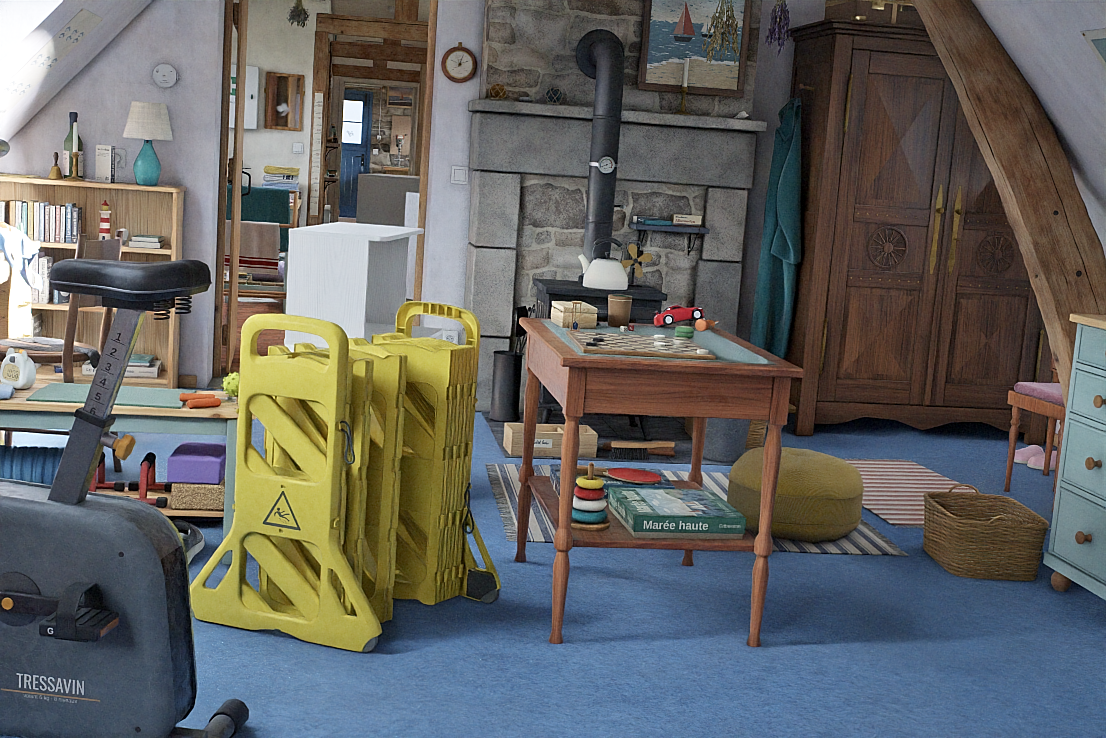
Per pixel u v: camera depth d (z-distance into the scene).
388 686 3.169
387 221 13.145
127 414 3.878
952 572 4.413
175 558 2.617
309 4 11.362
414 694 3.134
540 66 6.392
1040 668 3.600
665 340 3.741
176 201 6.264
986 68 4.373
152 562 2.522
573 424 3.436
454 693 3.156
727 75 6.511
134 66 6.408
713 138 6.533
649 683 3.302
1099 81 4.010
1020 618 4.009
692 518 3.586
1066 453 4.261
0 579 2.536
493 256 6.472
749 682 3.355
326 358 3.366
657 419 6.701
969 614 4.012
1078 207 4.499
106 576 2.518
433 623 3.611
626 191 6.547
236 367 7.357
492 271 6.483
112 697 2.551
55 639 2.548
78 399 3.881
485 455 5.656
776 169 6.594
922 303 6.551
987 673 3.535
